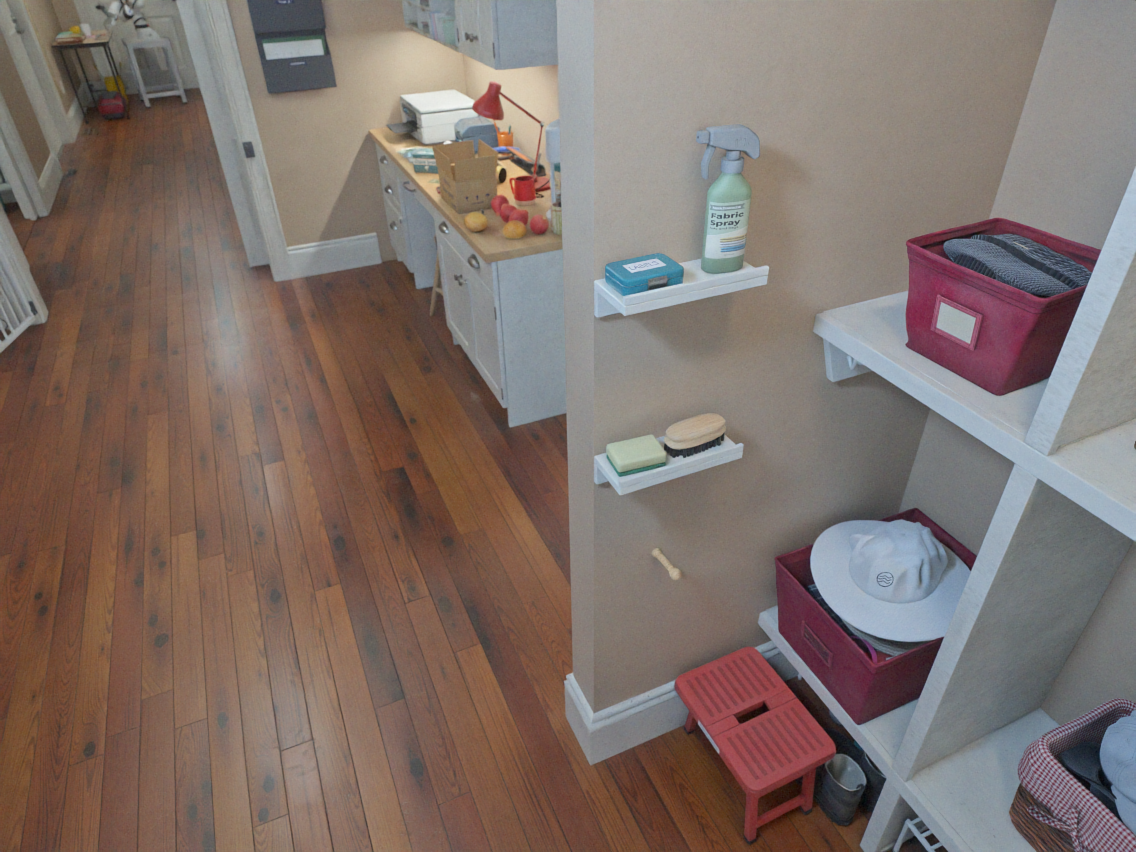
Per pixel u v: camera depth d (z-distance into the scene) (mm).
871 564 1559
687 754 1919
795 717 1725
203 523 2667
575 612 1735
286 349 3695
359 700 2065
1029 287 1095
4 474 2918
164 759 1933
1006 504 1120
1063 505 1165
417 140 3940
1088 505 1000
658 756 1916
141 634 2266
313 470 2905
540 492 2774
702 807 1807
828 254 1341
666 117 1073
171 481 2865
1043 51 1292
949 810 1468
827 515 1777
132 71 8255
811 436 1594
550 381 3077
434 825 1783
